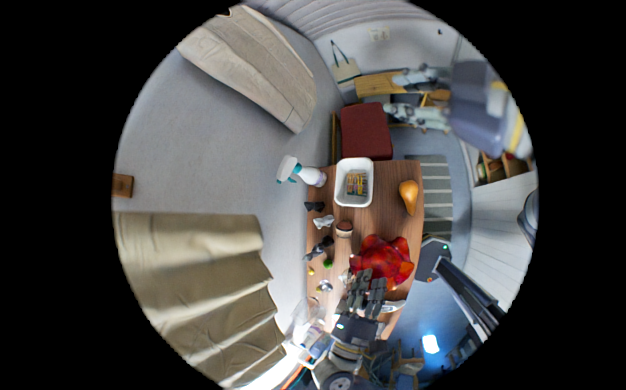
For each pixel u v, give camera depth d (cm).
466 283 22.2
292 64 24.9
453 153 75.0
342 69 76.4
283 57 19.9
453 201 75.7
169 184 8.5
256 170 29.1
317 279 45.4
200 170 14.7
